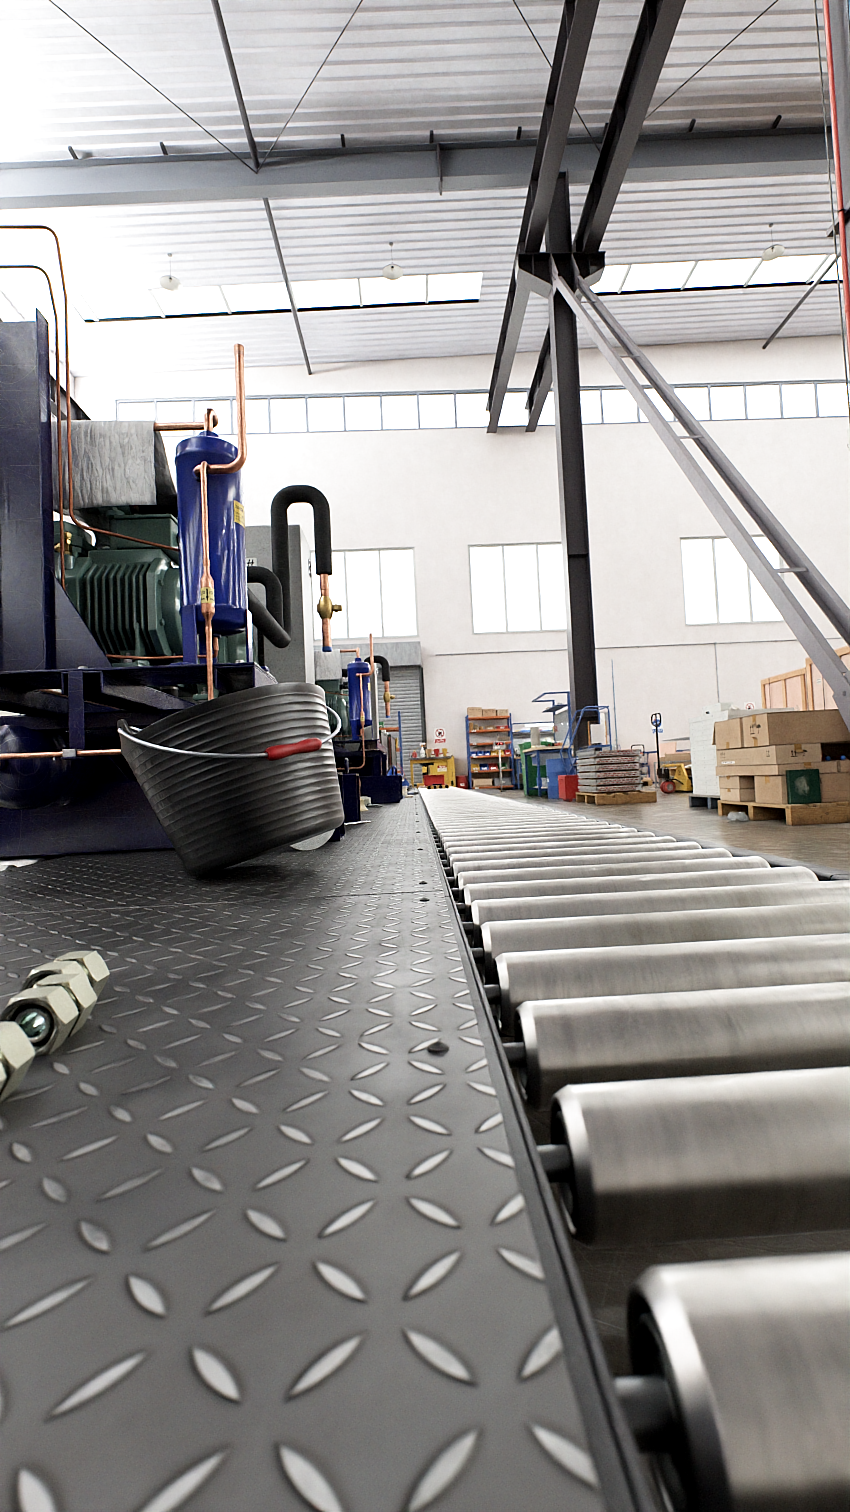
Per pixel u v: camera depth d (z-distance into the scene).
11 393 1.226
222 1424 0.147
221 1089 0.311
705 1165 0.261
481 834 1.622
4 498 1.218
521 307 12.511
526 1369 0.157
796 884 0.746
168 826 0.996
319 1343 0.168
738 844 3.328
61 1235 0.213
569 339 11.335
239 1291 0.186
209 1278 0.192
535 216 10.478
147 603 1.328
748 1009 0.388
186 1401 0.153
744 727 4.706
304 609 2.196
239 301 14.749
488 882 0.939
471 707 16.453
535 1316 0.173
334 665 3.650
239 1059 0.344
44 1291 0.190
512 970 0.494
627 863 0.970
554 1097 0.298
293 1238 0.207
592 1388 0.159
